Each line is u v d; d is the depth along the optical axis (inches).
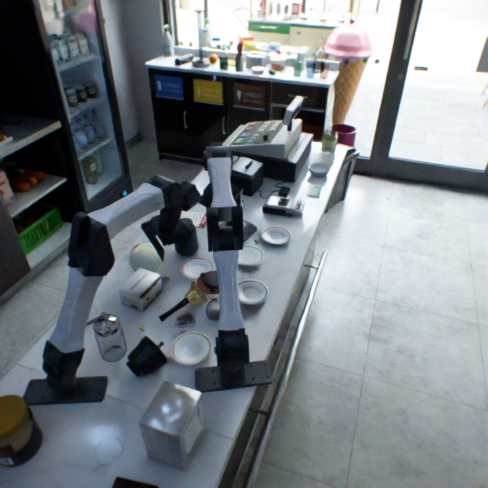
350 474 71.64
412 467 72.68
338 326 98.28
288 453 74.39
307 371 88.22
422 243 124.65
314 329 97.48
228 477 62.05
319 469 72.21
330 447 75.33
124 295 51.02
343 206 140.83
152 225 47.39
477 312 102.35
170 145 160.65
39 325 97.61
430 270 114.80
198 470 36.54
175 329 49.31
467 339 95.55
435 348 93.40
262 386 74.47
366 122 202.38
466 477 71.44
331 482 70.57
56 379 40.11
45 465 36.75
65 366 39.08
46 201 121.23
